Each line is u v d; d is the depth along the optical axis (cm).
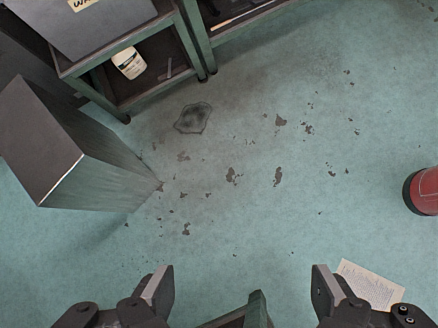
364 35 132.9
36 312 128.6
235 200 126.8
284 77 134.0
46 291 129.9
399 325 10.0
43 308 128.6
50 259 132.5
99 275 128.2
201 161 131.7
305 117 129.4
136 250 128.2
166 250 126.5
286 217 122.8
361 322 10.2
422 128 121.7
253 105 133.4
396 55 129.1
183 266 124.4
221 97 136.0
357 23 134.4
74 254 131.4
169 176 132.4
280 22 139.4
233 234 124.3
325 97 129.9
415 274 111.5
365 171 121.8
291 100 131.6
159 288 13.5
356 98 128.0
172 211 129.3
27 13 68.0
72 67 91.3
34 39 100.0
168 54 129.7
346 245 117.5
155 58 130.1
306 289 116.4
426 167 118.6
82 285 128.3
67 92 121.5
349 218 119.3
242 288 119.7
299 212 122.4
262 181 126.8
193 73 127.9
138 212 131.2
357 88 128.7
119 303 12.0
